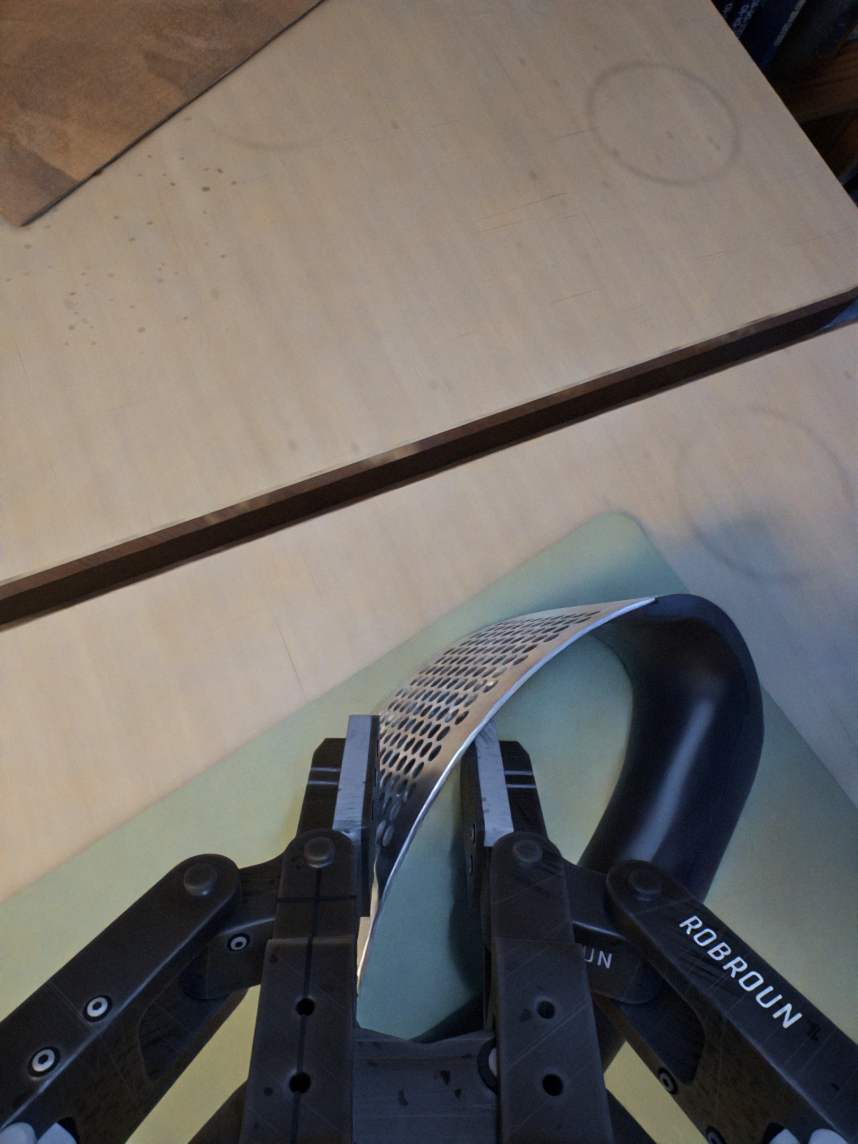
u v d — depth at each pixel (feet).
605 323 0.902
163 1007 0.374
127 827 0.650
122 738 0.681
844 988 0.689
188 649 0.714
